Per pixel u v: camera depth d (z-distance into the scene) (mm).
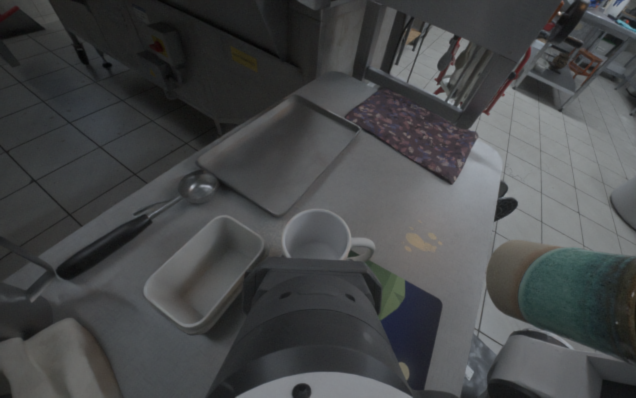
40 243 905
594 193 1865
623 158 2356
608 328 136
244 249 348
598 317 141
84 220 996
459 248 432
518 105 2567
